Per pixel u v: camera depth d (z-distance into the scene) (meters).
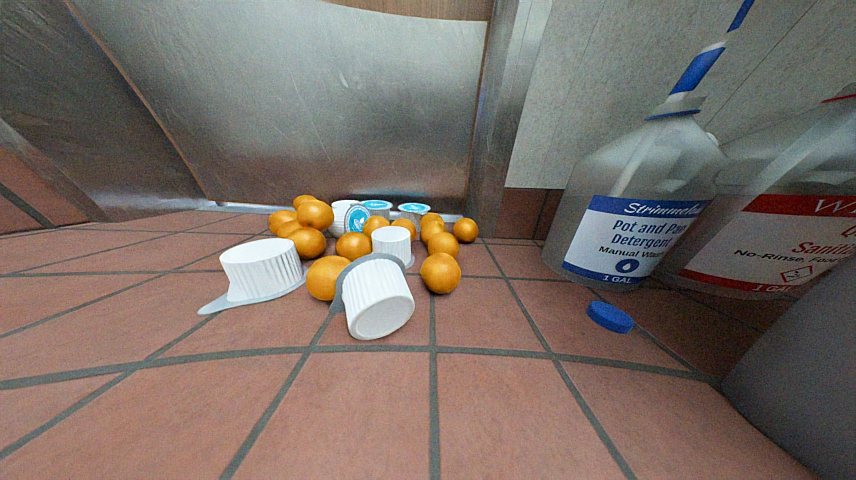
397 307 0.232
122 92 0.548
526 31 0.371
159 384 0.216
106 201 0.519
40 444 0.193
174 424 0.190
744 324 0.331
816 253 0.338
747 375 0.217
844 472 0.190
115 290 0.330
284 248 0.319
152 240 0.463
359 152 0.595
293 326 0.265
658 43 0.392
